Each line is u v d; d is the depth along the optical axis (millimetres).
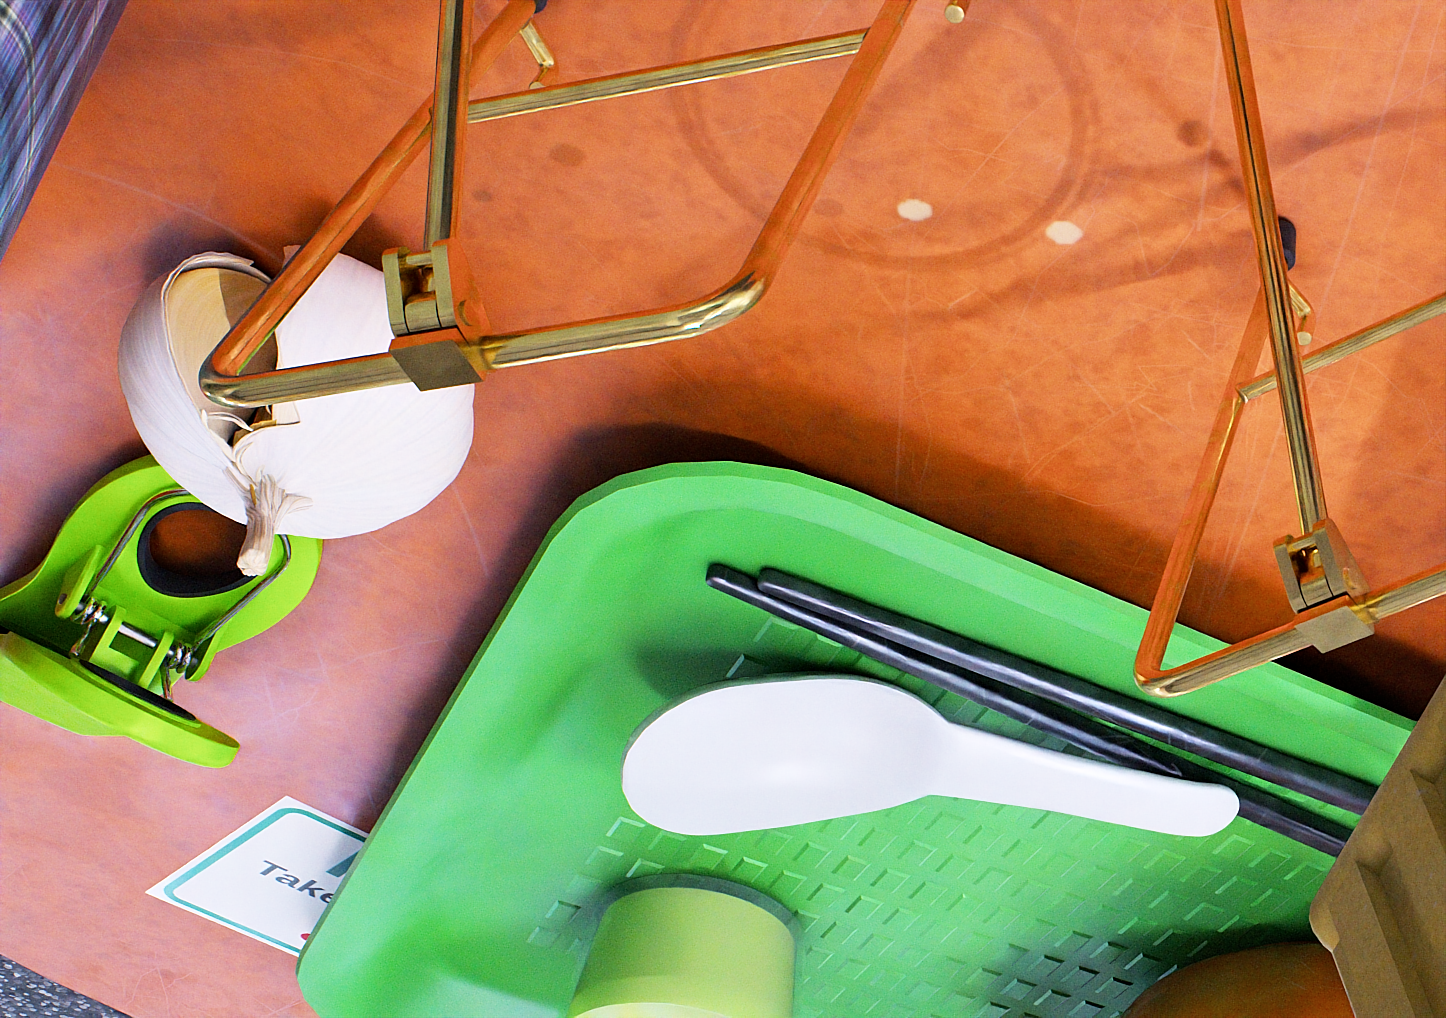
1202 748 535
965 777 534
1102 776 535
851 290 433
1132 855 586
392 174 323
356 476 419
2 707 549
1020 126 400
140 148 407
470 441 441
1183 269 428
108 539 478
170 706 477
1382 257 425
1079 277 430
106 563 476
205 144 406
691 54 389
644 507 449
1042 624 508
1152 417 461
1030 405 458
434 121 274
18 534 496
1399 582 305
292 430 409
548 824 578
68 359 451
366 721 552
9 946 645
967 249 424
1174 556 348
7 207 322
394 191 414
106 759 567
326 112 400
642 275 431
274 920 631
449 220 270
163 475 467
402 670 535
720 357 448
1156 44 386
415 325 265
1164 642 335
